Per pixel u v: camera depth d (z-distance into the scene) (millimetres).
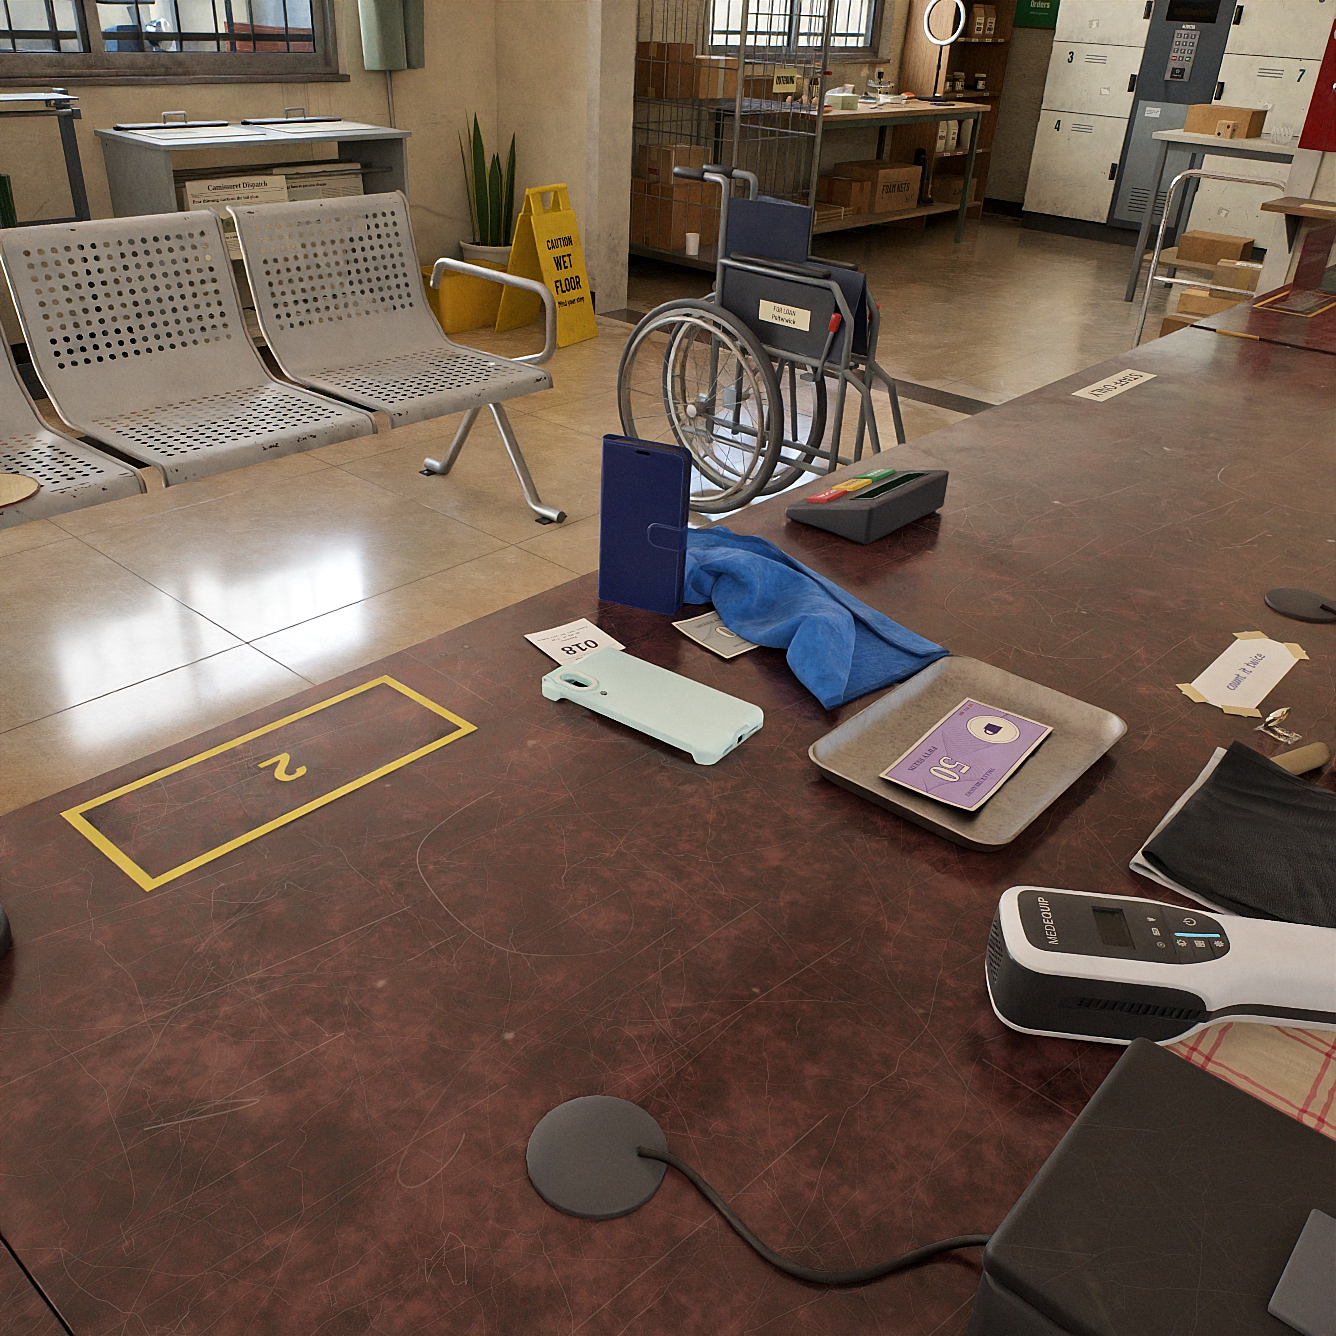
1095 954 590
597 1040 600
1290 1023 599
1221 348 1944
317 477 3574
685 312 3248
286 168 4433
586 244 5394
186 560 3034
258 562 3045
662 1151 537
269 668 2589
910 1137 559
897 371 4921
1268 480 1395
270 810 750
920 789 794
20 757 2257
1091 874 736
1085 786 819
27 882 681
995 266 7021
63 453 2504
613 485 974
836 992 638
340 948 648
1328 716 919
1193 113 6003
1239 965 588
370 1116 554
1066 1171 433
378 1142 542
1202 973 585
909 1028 618
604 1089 574
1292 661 994
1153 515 1278
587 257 5417
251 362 2960
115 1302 471
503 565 3103
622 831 750
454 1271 489
